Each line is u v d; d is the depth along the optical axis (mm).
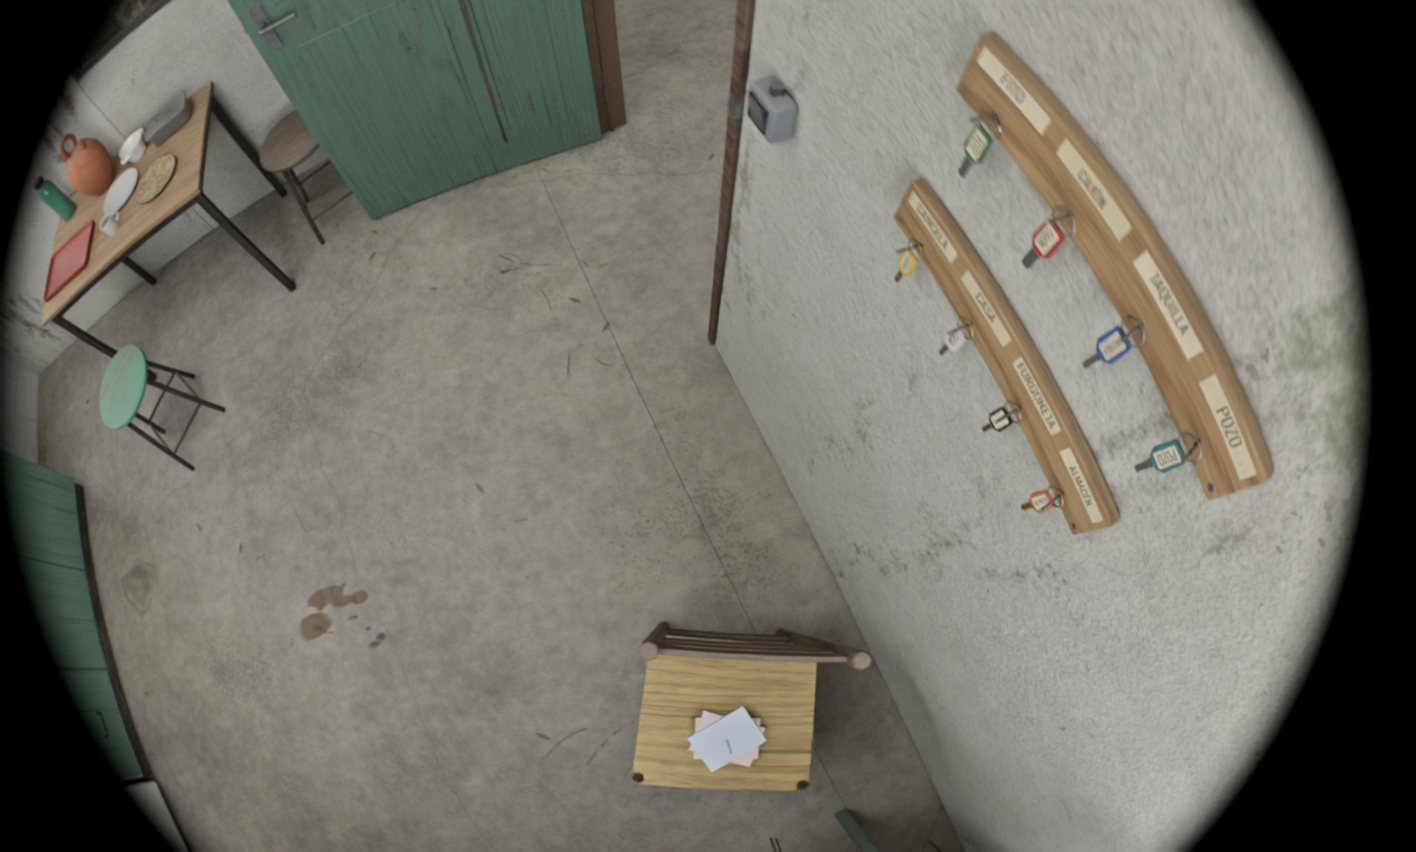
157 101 1455
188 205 1420
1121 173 358
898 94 584
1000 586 800
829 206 863
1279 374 268
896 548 1171
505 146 2090
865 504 1252
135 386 1462
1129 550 495
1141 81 296
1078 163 378
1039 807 837
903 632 1320
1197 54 236
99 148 1285
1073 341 496
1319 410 234
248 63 1615
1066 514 563
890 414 967
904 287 766
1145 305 369
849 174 767
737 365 1823
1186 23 231
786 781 1176
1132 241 358
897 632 1364
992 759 1016
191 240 2144
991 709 957
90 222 1350
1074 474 530
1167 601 445
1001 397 650
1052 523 626
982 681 963
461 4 1438
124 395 1452
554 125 2080
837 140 753
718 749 1180
